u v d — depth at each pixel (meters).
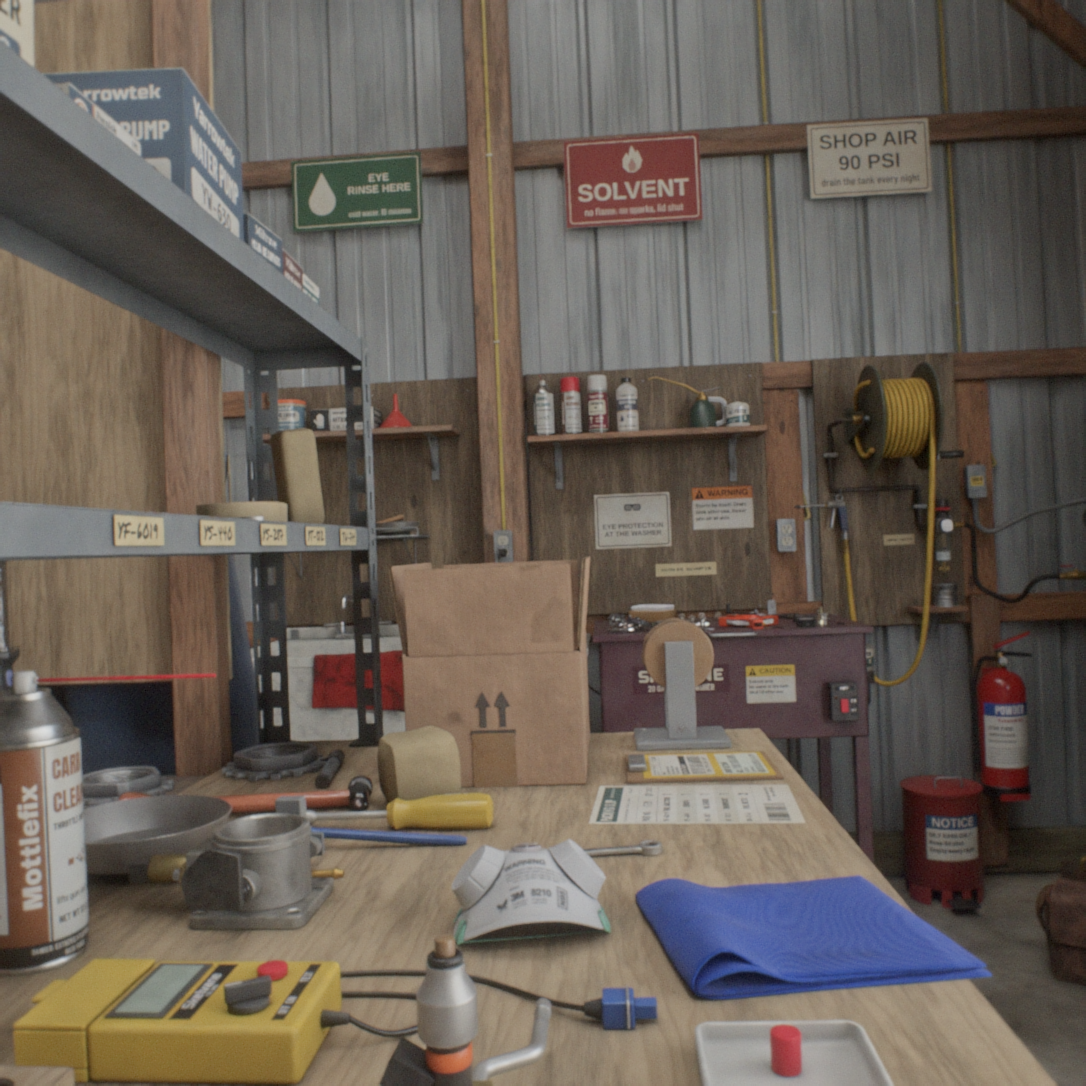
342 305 3.322
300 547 1.017
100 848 0.751
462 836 0.853
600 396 3.105
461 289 3.292
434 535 3.239
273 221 3.346
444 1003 0.349
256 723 1.462
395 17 3.317
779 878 0.732
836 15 3.207
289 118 3.342
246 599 3.338
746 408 3.056
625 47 3.258
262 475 1.355
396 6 3.317
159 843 0.763
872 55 3.198
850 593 3.082
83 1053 0.475
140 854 0.760
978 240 3.168
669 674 1.220
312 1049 0.489
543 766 1.050
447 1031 0.348
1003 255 3.161
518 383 3.097
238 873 0.649
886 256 3.189
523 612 1.049
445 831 0.893
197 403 1.259
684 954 0.569
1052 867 3.097
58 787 0.623
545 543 3.212
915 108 3.189
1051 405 3.165
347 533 1.196
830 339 3.201
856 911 0.640
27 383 1.316
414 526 3.082
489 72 3.112
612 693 2.593
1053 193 3.151
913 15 3.191
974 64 3.176
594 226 3.221
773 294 3.222
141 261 0.925
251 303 1.097
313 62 3.337
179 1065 0.471
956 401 3.132
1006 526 3.055
